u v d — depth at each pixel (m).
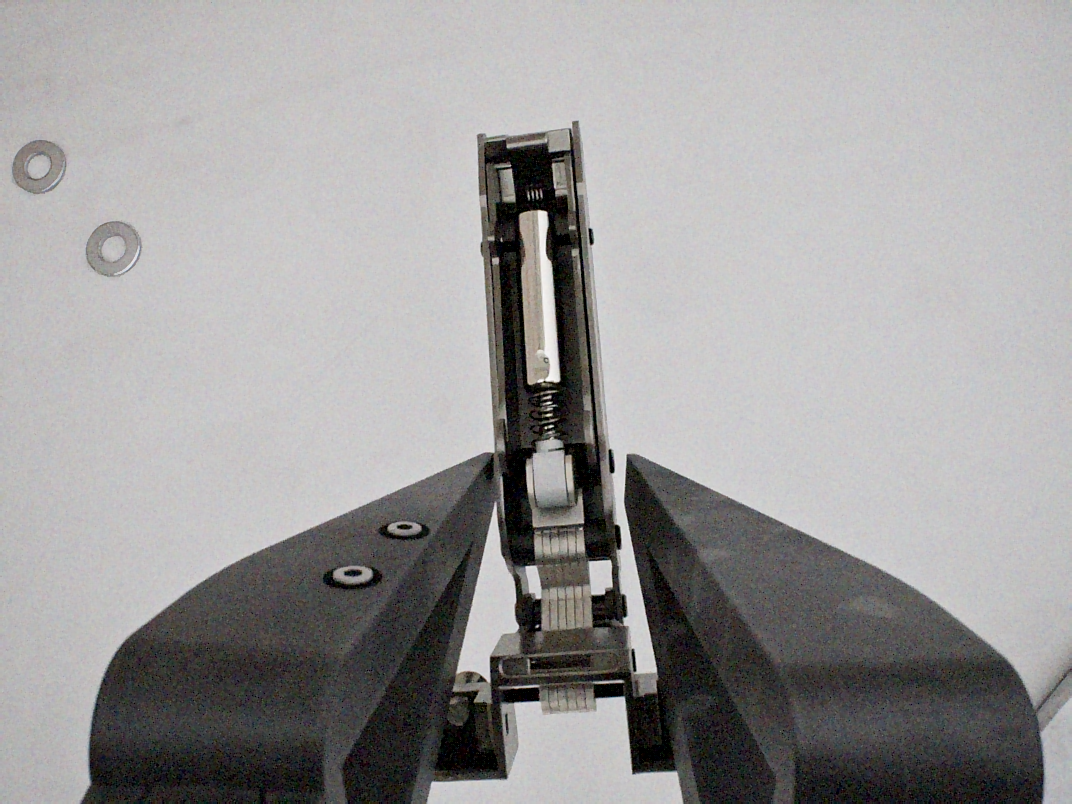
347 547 0.098
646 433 0.295
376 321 0.310
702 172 0.306
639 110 0.312
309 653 0.074
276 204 0.320
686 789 0.108
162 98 0.331
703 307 0.299
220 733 0.070
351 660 0.075
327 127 0.322
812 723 0.068
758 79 0.309
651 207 0.306
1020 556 0.278
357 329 0.310
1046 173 0.294
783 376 0.293
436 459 0.301
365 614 0.081
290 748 0.069
